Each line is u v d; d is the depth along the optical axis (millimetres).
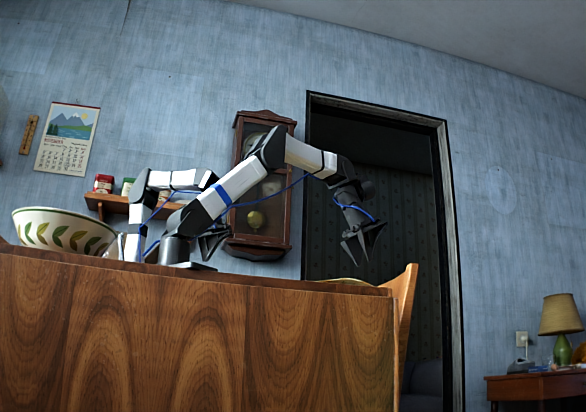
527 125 2968
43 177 2015
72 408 681
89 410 688
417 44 2932
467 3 2545
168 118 2285
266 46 2596
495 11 2576
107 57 2312
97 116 2184
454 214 2540
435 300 4267
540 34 2708
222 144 2314
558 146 2994
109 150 2147
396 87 2745
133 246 1486
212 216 972
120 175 2121
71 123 2135
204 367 765
